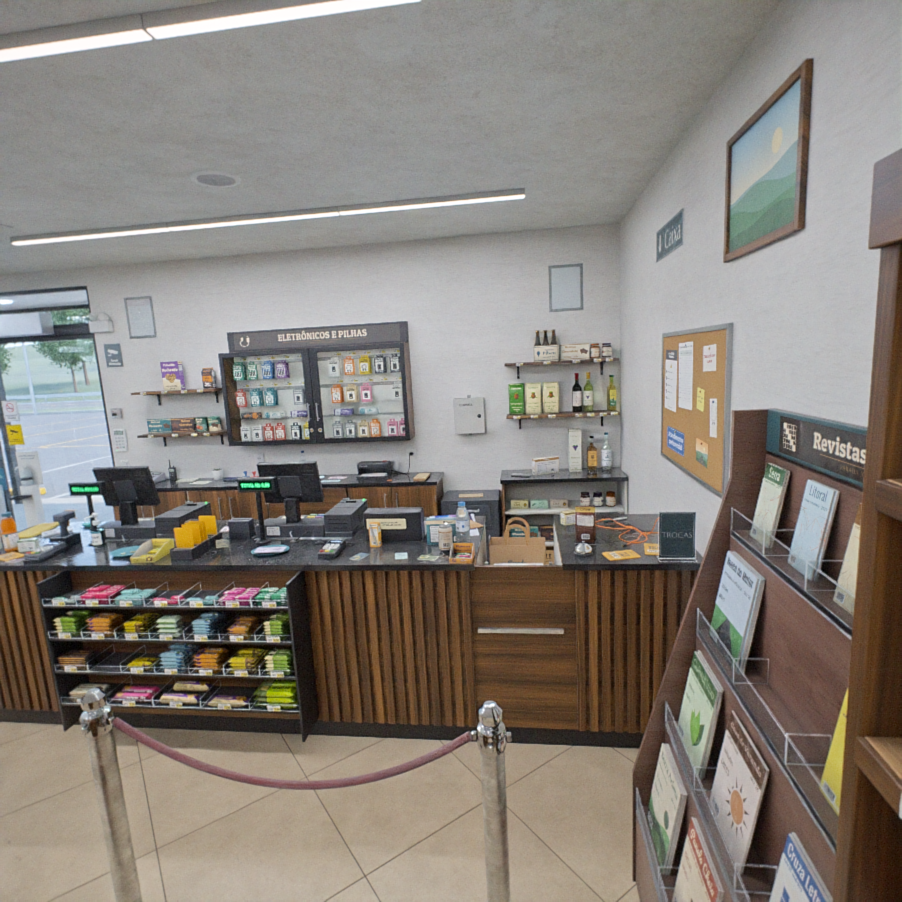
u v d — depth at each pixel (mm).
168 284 4551
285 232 3785
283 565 2508
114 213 3138
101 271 4607
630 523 2835
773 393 1638
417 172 2728
